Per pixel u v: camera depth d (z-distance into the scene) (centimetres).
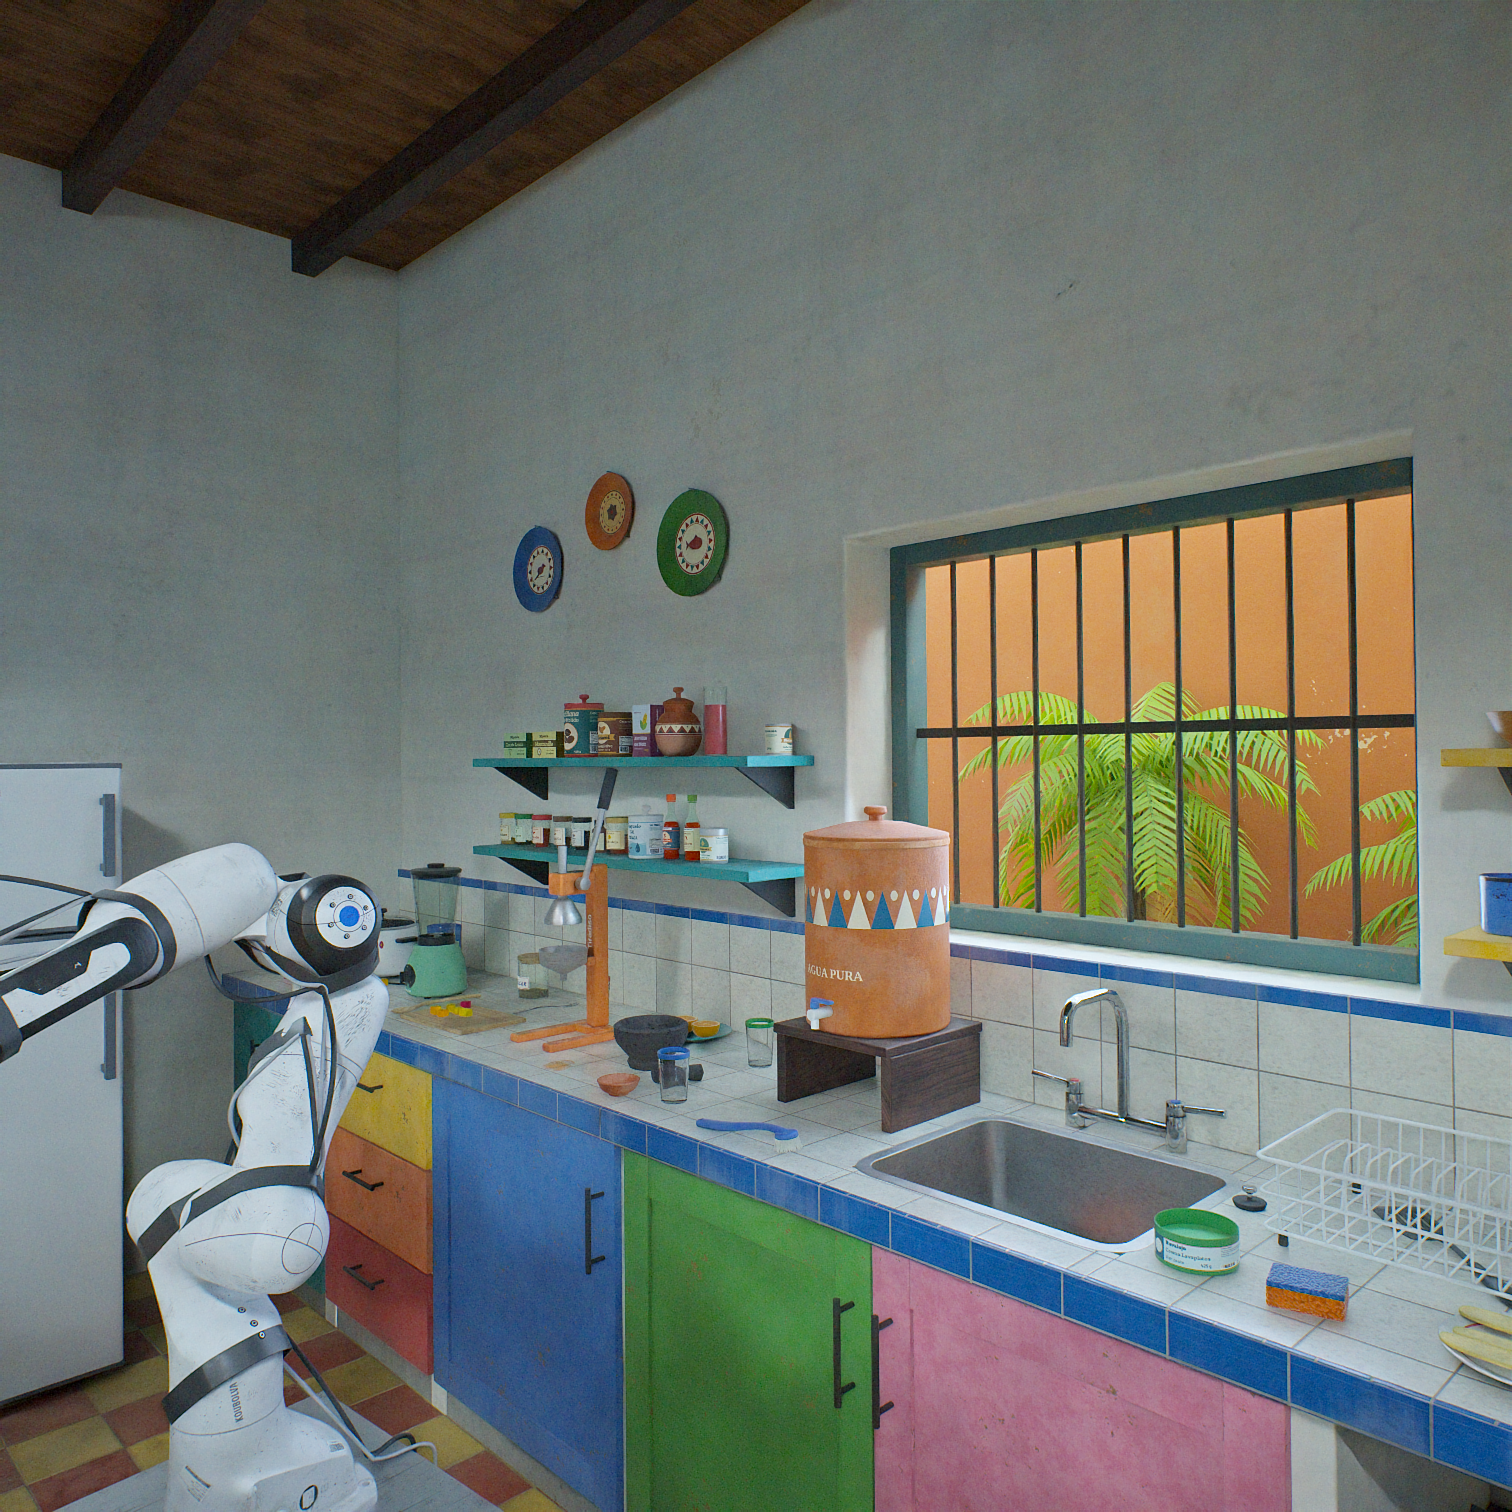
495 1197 265.9
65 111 323.7
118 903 120.2
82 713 358.2
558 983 354.4
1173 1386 147.7
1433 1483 158.7
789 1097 236.1
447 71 306.6
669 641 317.6
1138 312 218.3
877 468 264.3
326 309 413.0
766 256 290.3
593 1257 237.3
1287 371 198.6
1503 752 156.3
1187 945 228.1
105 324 364.0
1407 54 185.1
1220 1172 194.0
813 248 278.7
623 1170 233.3
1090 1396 157.0
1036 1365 163.0
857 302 268.6
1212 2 208.1
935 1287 174.7
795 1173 195.9
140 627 369.8
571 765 312.3
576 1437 242.9
